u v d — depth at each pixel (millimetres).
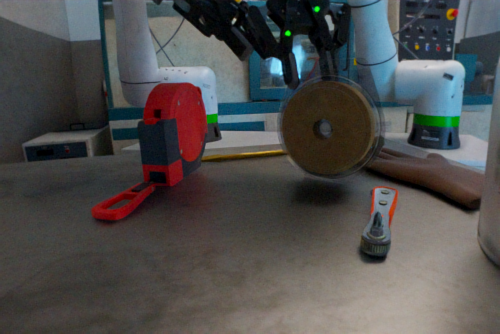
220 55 1578
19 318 164
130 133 1512
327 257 218
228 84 1624
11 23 1634
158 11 1464
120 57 897
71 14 2382
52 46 2095
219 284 192
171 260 220
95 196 349
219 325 159
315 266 208
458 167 356
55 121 2115
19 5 1732
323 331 153
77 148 1478
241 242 241
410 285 183
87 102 2594
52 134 1655
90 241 248
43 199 342
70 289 187
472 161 726
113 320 162
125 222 282
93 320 161
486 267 195
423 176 338
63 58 2297
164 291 187
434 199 311
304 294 181
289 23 350
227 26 355
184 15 350
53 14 2129
